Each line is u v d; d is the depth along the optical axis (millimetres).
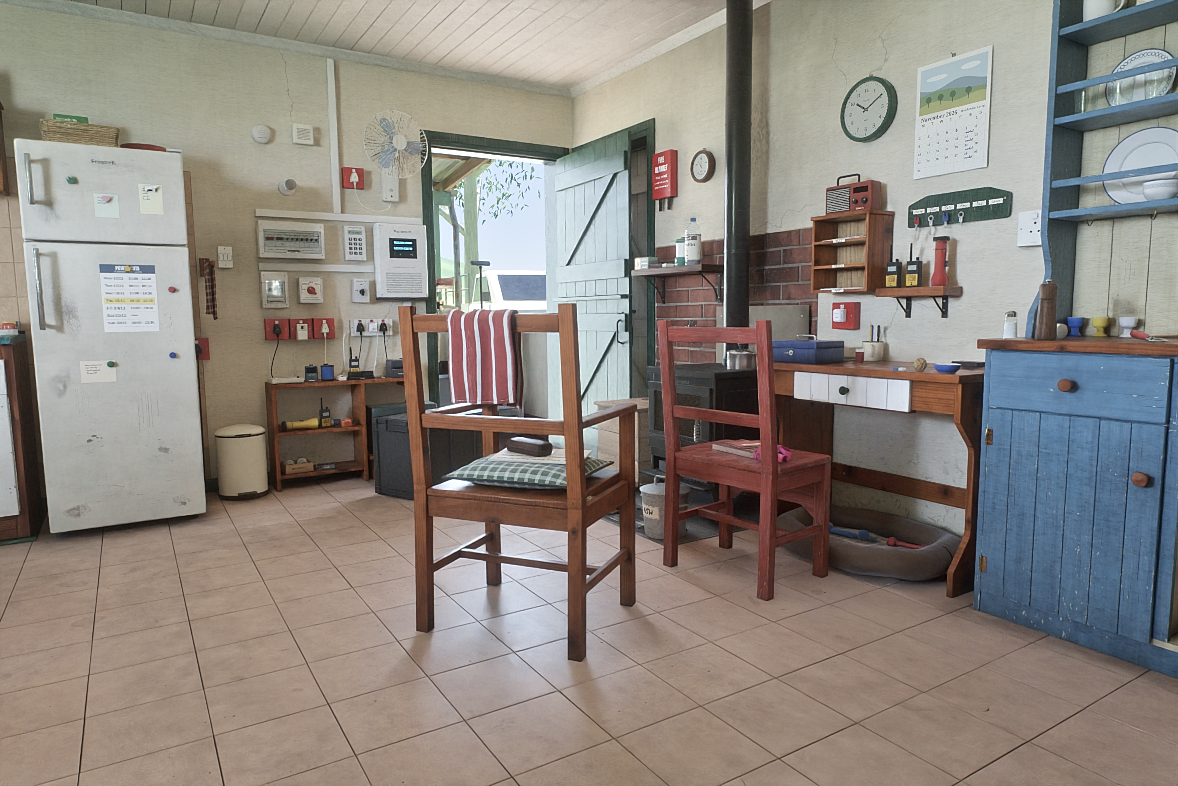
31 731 1761
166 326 3389
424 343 4729
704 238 4076
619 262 4442
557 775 1571
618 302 4517
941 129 2861
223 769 1604
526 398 6040
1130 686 1914
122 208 3261
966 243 2818
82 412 3248
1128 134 2331
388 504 3831
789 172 3532
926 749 1650
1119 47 2336
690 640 2209
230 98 4030
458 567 2867
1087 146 2432
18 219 3592
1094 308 2446
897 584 2641
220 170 4035
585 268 4798
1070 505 2120
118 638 2264
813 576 2730
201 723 1786
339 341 4448
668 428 2798
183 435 3464
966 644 2164
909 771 1572
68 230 3166
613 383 4628
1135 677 1961
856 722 1763
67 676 2028
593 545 3121
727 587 2630
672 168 4205
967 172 2796
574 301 4995
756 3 3618
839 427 3383
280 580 2747
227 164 4050
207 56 3956
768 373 2404
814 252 3236
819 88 3350
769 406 2422
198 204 3994
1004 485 2278
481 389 2063
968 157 2777
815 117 3380
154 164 3310
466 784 1544
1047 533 2179
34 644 2229
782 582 2673
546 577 2748
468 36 4111
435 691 1926
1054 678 1959
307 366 4187
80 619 2410
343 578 2761
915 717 1779
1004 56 2653
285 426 4126
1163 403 1913
